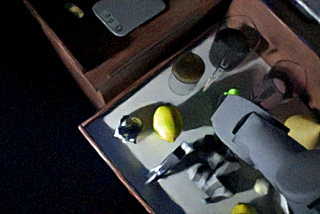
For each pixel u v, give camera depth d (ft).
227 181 2.107
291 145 0.974
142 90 2.304
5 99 4.941
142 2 2.177
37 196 4.456
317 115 2.380
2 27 3.495
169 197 2.046
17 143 4.707
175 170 2.119
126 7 2.144
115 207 4.557
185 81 2.005
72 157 4.750
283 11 2.193
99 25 2.130
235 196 2.099
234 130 1.347
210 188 2.079
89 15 2.152
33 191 4.474
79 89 4.017
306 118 2.197
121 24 2.086
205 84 2.385
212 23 2.759
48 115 4.943
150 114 2.244
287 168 0.866
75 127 4.931
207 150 2.055
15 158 4.617
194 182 2.104
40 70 5.075
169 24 2.201
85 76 1.977
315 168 0.781
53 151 4.743
